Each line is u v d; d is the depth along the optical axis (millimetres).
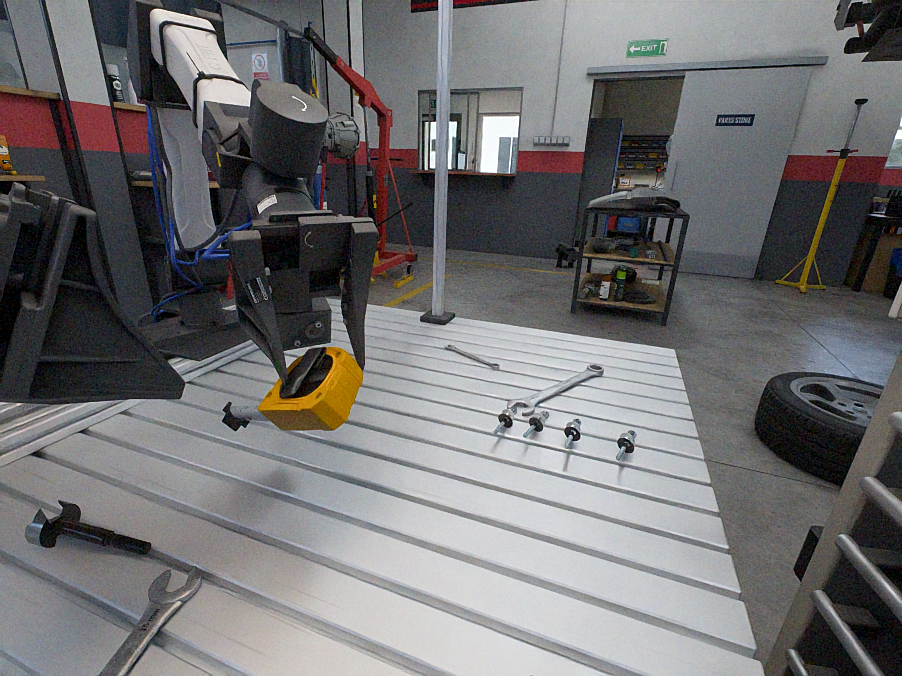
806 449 1631
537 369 732
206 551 365
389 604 326
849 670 440
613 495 447
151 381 266
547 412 579
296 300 401
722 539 397
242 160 415
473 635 306
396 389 648
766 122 4464
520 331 908
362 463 482
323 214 354
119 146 2566
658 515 422
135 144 2723
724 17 4366
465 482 470
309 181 447
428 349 799
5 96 2139
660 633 312
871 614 418
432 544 384
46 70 2281
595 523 410
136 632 294
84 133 2398
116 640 295
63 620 307
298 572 349
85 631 300
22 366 209
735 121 4553
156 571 346
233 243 311
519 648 299
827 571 480
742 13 4308
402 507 421
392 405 603
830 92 4254
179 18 498
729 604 336
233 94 453
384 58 5719
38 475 446
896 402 413
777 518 1419
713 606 334
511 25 5069
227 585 344
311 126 357
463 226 6045
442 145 828
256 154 373
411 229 6347
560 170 5365
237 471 462
